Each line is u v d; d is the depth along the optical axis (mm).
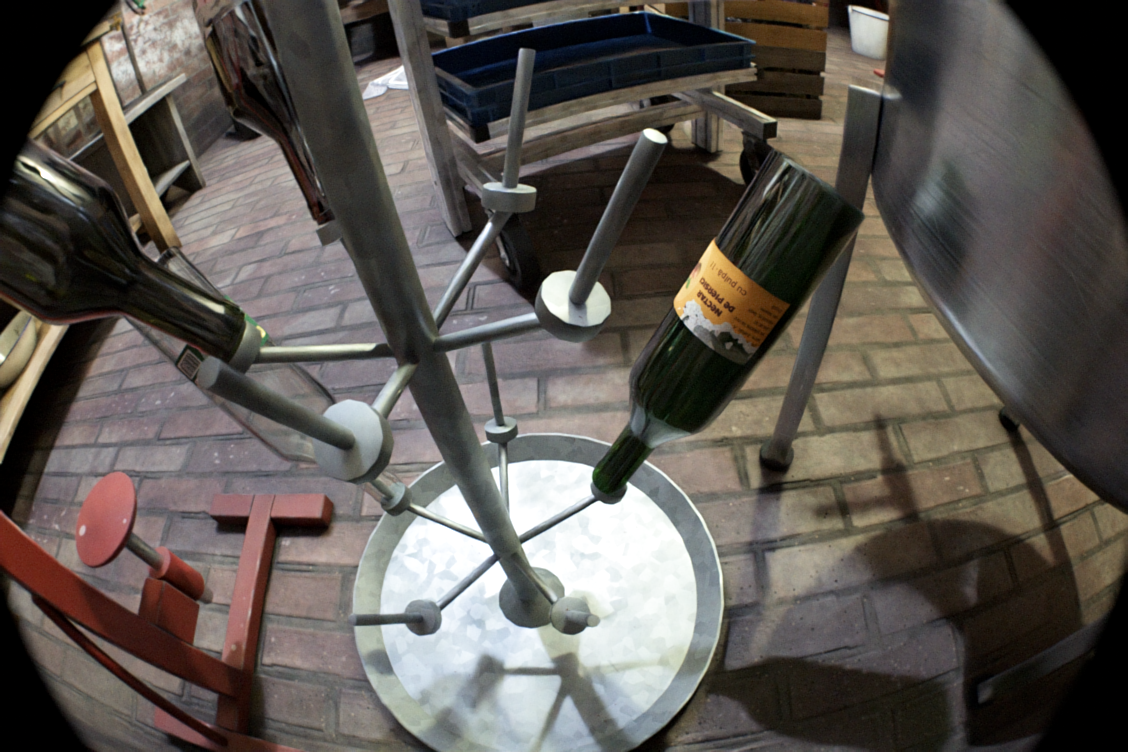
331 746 498
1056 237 155
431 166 988
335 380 876
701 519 621
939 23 175
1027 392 205
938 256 251
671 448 724
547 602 585
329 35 154
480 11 634
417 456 760
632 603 590
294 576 651
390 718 523
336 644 586
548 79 774
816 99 1343
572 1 668
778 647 533
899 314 835
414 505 491
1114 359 140
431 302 972
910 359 768
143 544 422
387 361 888
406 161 1407
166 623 419
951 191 222
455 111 834
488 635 581
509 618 590
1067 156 128
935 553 562
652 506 666
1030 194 162
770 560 604
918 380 740
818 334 495
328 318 987
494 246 1062
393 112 1739
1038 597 472
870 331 816
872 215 1036
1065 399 179
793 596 570
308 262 1134
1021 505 567
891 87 268
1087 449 172
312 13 143
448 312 299
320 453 197
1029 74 127
